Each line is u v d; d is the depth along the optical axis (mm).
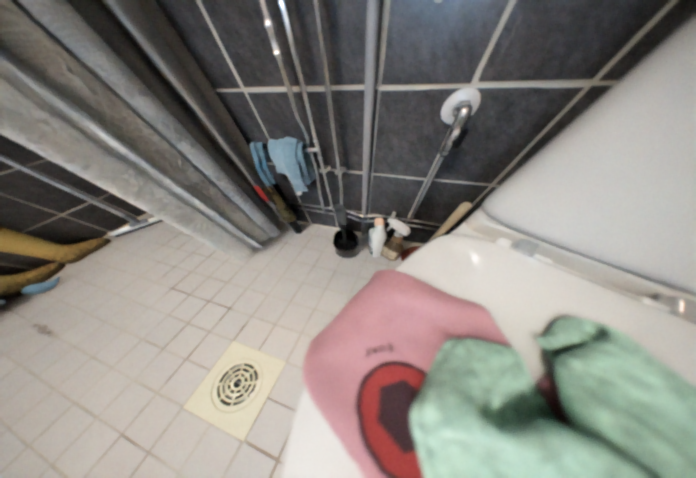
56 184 650
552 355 140
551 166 186
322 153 449
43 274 700
